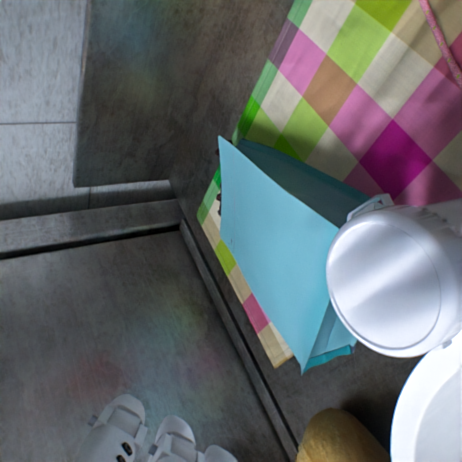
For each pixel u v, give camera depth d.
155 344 0.453
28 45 0.343
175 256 0.550
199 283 0.535
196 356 0.463
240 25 0.372
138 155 0.514
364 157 0.271
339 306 0.183
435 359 0.169
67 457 0.344
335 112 0.287
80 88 0.393
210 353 0.472
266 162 0.356
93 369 0.407
